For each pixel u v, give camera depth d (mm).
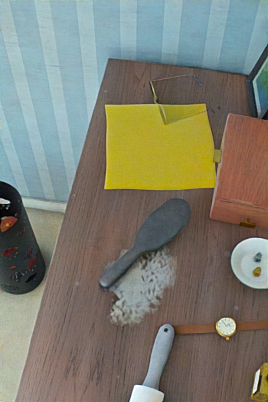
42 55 1323
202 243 991
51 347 878
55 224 2011
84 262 967
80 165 1087
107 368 860
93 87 1400
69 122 1552
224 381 849
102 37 1238
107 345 882
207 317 911
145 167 1085
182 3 1112
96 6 1157
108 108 1173
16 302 1835
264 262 961
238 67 1249
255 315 913
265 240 968
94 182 1064
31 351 874
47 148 1690
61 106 1492
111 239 994
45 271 1903
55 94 1450
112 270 935
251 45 1182
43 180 1872
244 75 1239
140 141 1122
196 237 998
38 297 1847
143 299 928
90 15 1183
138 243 951
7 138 1677
